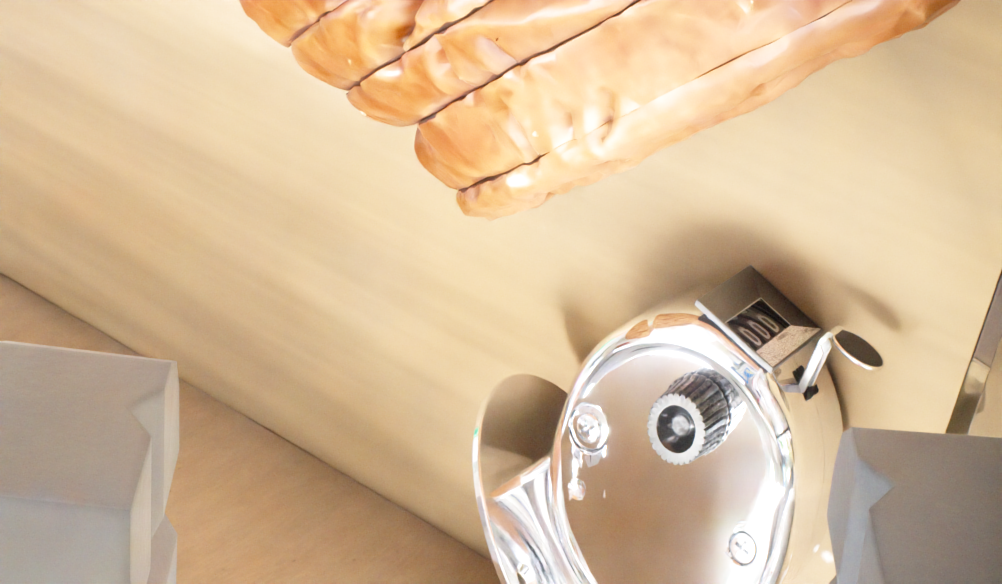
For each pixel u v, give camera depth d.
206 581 0.465
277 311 0.499
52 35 0.522
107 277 0.535
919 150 0.381
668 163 0.416
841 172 0.392
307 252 0.487
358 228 0.475
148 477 0.119
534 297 0.448
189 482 0.492
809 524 0.395
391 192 0.465
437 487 0.482
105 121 0.518
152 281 0.524
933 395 0.393
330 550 0.476
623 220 0.427
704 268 0.418
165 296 0.523
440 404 0.474
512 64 0.329
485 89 0.336
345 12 0.341
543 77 0.326
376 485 0.495
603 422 0.400
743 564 0.392
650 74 0.317
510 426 0.418
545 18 0.317
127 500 0.114
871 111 0.385
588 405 0.401
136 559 0.117
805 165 0.397
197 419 0.512
